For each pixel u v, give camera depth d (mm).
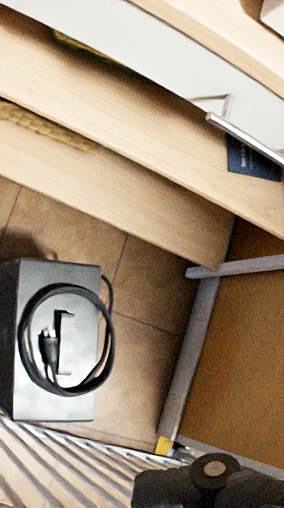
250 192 883
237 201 867
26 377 883
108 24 489
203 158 844
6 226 1199
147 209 1188
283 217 913
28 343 869
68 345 898
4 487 535
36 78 724
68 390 916
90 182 1131
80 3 467
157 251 1378
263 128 591
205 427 1162
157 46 504
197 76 534
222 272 1246
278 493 95
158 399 1329
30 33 727
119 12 466
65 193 1101
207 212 1265
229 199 859
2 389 954
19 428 1102
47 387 881
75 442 1103
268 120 571
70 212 1278
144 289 1347
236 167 868
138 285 1341
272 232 907
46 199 1253
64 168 1106
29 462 1150
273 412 989
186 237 1228
